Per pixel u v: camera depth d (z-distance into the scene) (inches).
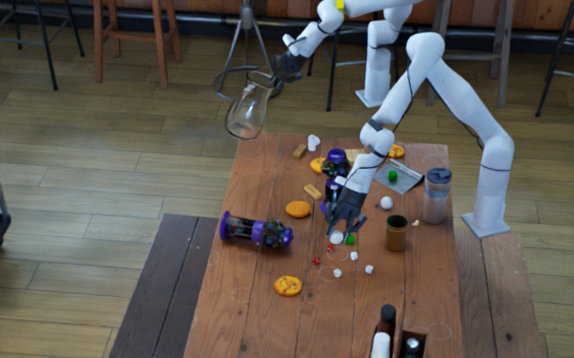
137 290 128.25
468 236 138.23
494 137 114.48
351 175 107.65
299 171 131.28
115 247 162.97
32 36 227.80
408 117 198.50
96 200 174.04
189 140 190.82
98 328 146.86
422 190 127.75
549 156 186.71
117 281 155.79
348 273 113.73
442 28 192.94
